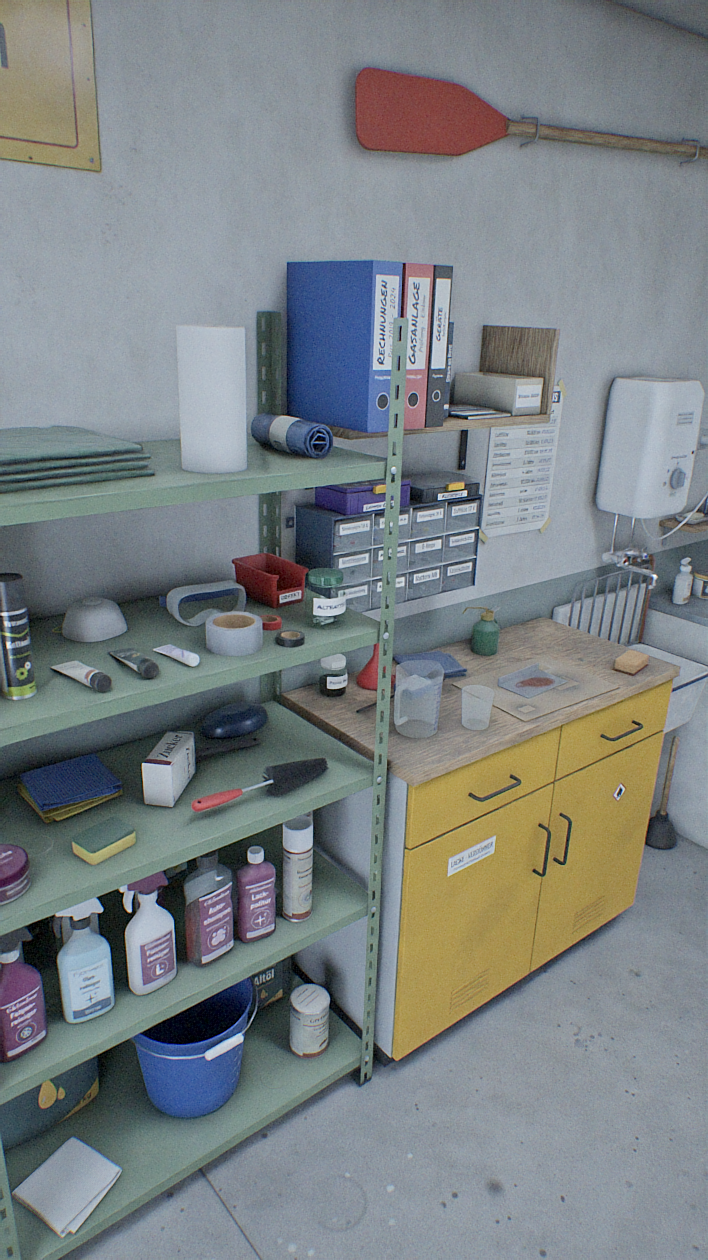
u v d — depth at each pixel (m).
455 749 1.920
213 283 1.733
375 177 1.896
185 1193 1.877
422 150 1.904
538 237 2.261
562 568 2.768
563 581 2.792
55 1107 1.884
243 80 1.648
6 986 1.477
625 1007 2.418
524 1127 2.054
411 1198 1.882
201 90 1.605
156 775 1.661
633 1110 2.107
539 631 2.640
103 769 1.748
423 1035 2.160
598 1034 2.325
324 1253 1.767
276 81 1.690
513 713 2.091
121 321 1.640
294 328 1.840
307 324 1.803
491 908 2.182
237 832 1.633
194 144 1.626
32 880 1.463
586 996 2.452
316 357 1.802
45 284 1.535
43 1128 1.882
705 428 3.053
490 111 1.989
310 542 1.997
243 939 1.820
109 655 1.541
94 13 1.455
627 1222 1.847
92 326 1.609
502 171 2.117
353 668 2.310
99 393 1.655
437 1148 1.996
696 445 2.658
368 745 1.925
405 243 2.000
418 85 1.848
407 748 1.918
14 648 1.334
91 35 1.459
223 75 1.622
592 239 2.393
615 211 2.418
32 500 1.207
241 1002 2.028
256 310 1.811
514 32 2.014
